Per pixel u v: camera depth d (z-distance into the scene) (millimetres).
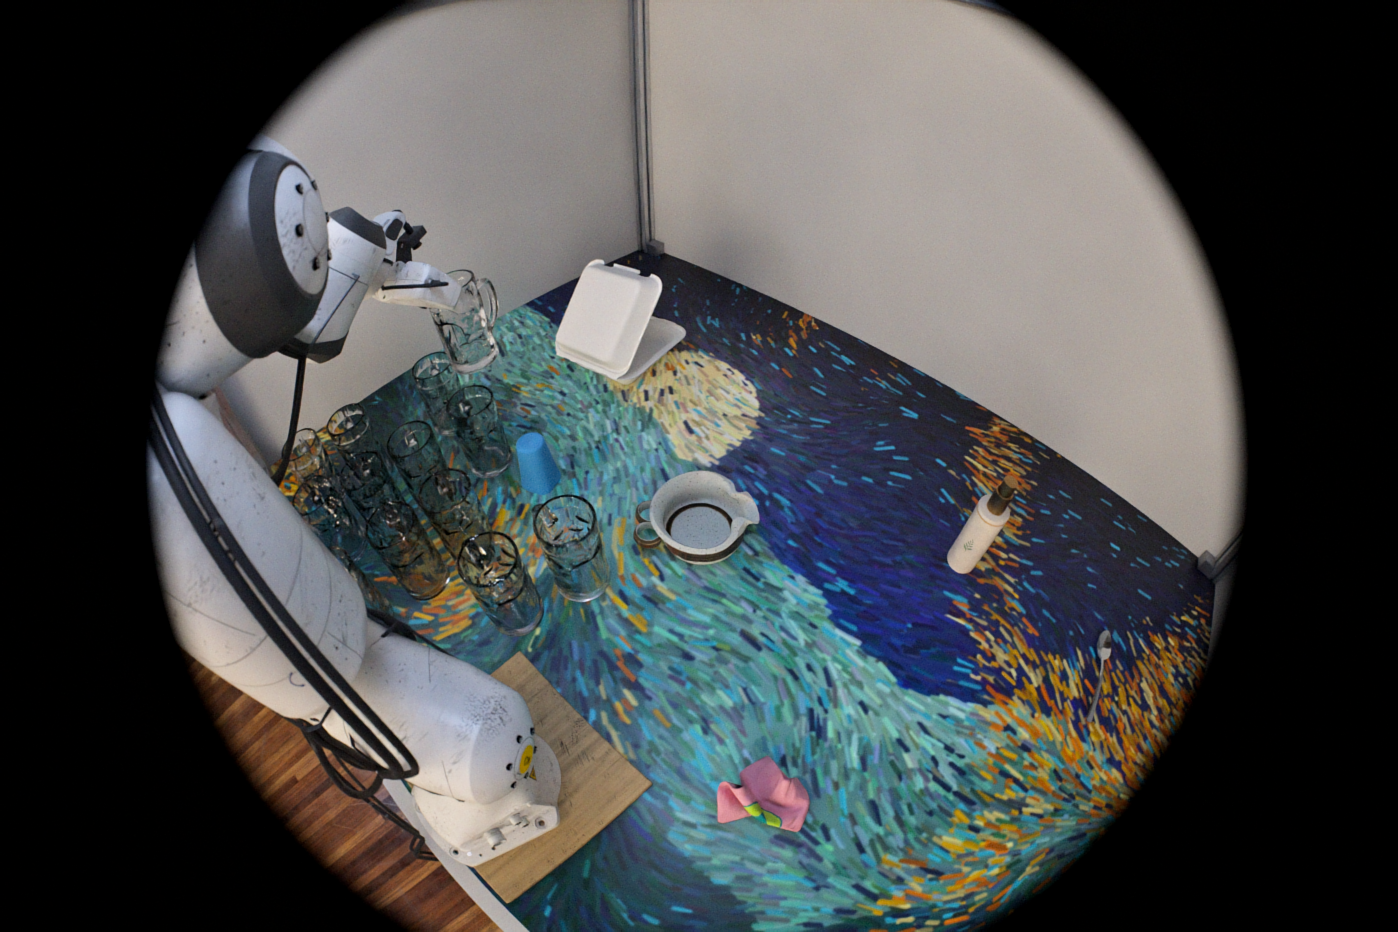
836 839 546
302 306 180
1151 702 601
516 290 1321
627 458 987
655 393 1110
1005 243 852
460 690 311
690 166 1284
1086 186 654
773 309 1337
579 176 1257
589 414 1067
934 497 927
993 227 851
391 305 1055
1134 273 673
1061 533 862
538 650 732
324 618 216
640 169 1356
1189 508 776
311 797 1079
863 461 986
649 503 872
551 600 789
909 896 474
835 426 1048
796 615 776
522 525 883
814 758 627
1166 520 839
